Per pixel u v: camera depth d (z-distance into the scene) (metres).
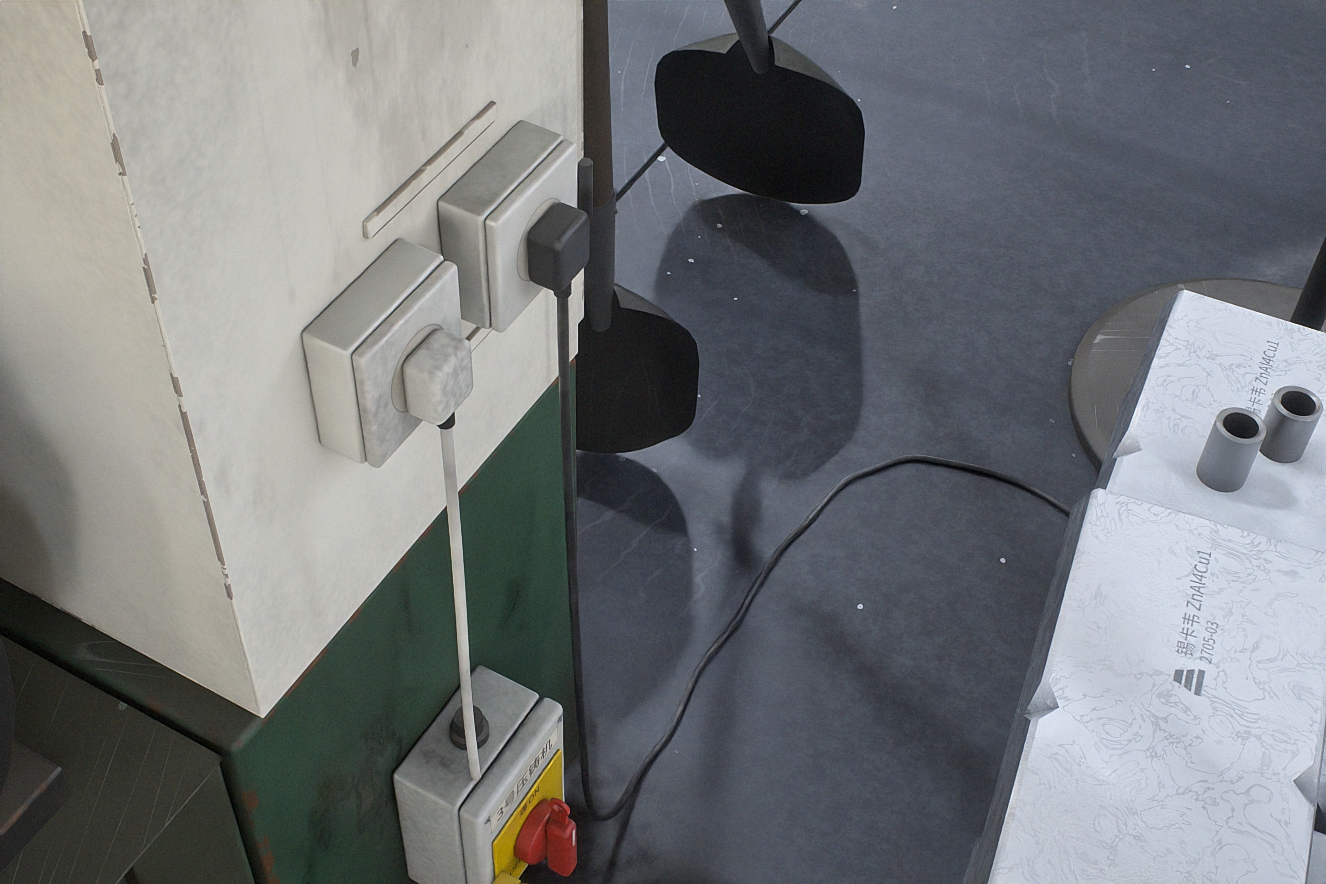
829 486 1.918
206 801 0.975
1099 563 1.343
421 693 1.184
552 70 0.993
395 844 1.252
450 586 1.156
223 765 0.995
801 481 1.922
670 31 2.496
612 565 1.831
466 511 1.131
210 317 0.784
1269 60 2.508
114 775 0.962
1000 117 2.389
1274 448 1.479
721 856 1.605
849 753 1.686
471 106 0.924
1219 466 1.443
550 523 1.280
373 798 1.181
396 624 1.101
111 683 1.002
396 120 0.861
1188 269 2.190
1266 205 2.282
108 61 0.657
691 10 2.534
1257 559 1.352
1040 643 1.324
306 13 0.758
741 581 1.823
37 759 0.933
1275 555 1.356
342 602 1.019
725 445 1.954
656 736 1.690
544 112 1.005
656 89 2.057
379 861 1.237
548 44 0.976
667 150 2.310
